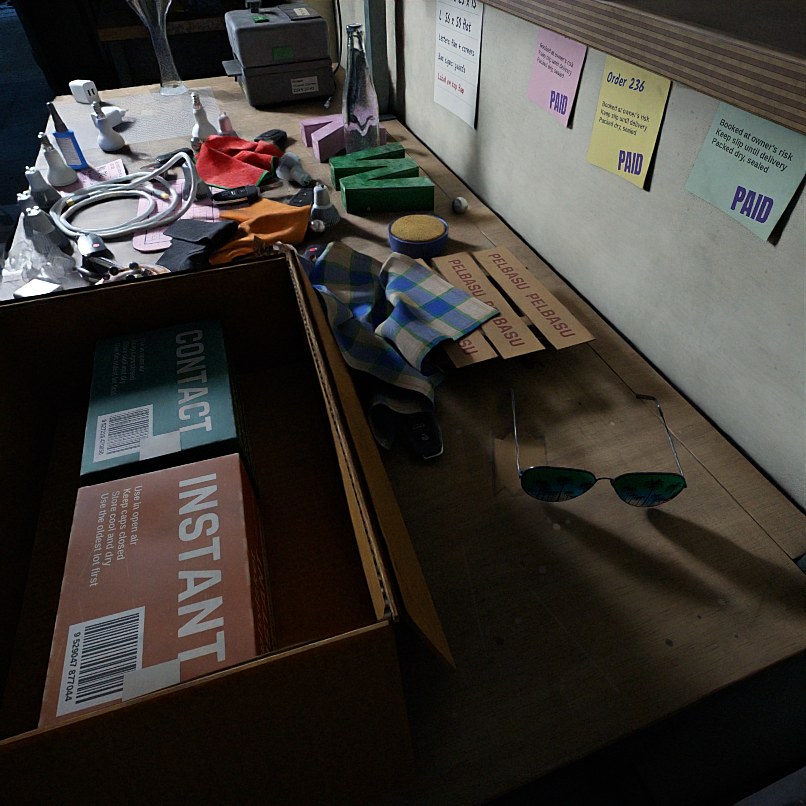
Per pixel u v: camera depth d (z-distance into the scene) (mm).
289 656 261
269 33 1124
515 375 589
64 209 890
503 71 752
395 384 527
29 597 420
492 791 331
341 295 661
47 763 242
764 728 599
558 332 586
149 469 412
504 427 537
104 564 345
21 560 432
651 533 452
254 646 307
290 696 266
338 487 487
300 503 476
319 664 262
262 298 536
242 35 1110
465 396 568
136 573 340
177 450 409
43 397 534
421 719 359
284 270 523
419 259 696
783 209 424
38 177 868
